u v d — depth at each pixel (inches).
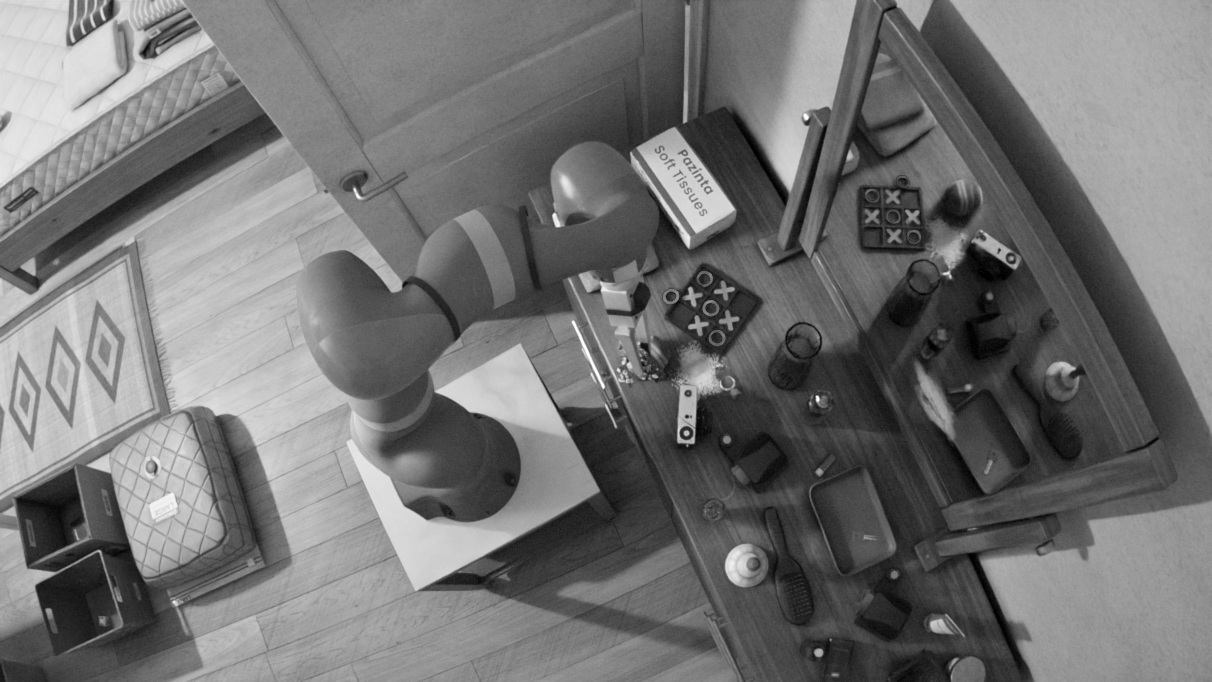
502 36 60.80
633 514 93.21
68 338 106.24
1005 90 32.39
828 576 57.49
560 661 88.56
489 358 100.23
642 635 88.83
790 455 60.52
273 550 94.73
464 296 41.30
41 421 102.41
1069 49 26.79
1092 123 27.45
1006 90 32.31
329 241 107.02
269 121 114.27
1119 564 36.59
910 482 59.04
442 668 89.12
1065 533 42.00
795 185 55.59
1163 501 31.04
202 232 109.46
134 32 89.71
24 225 96.16
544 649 89.12
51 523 94.58
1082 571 41.10
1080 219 30.91
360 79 56.82
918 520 58.09
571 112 75.24
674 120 85.93
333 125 59.53
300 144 59.30
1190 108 21.60
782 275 64.89
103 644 90.67
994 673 53.73
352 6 50.01
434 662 89.39
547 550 92.66
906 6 37.00
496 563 86.88
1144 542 33.56
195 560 87.68
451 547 67.60
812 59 50.73
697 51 70.70
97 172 96.99
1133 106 24.58
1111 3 23.20
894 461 59.65
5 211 92.91
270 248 107.53
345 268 40.50
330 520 95.46
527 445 69.84
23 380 104.79
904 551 57.48
